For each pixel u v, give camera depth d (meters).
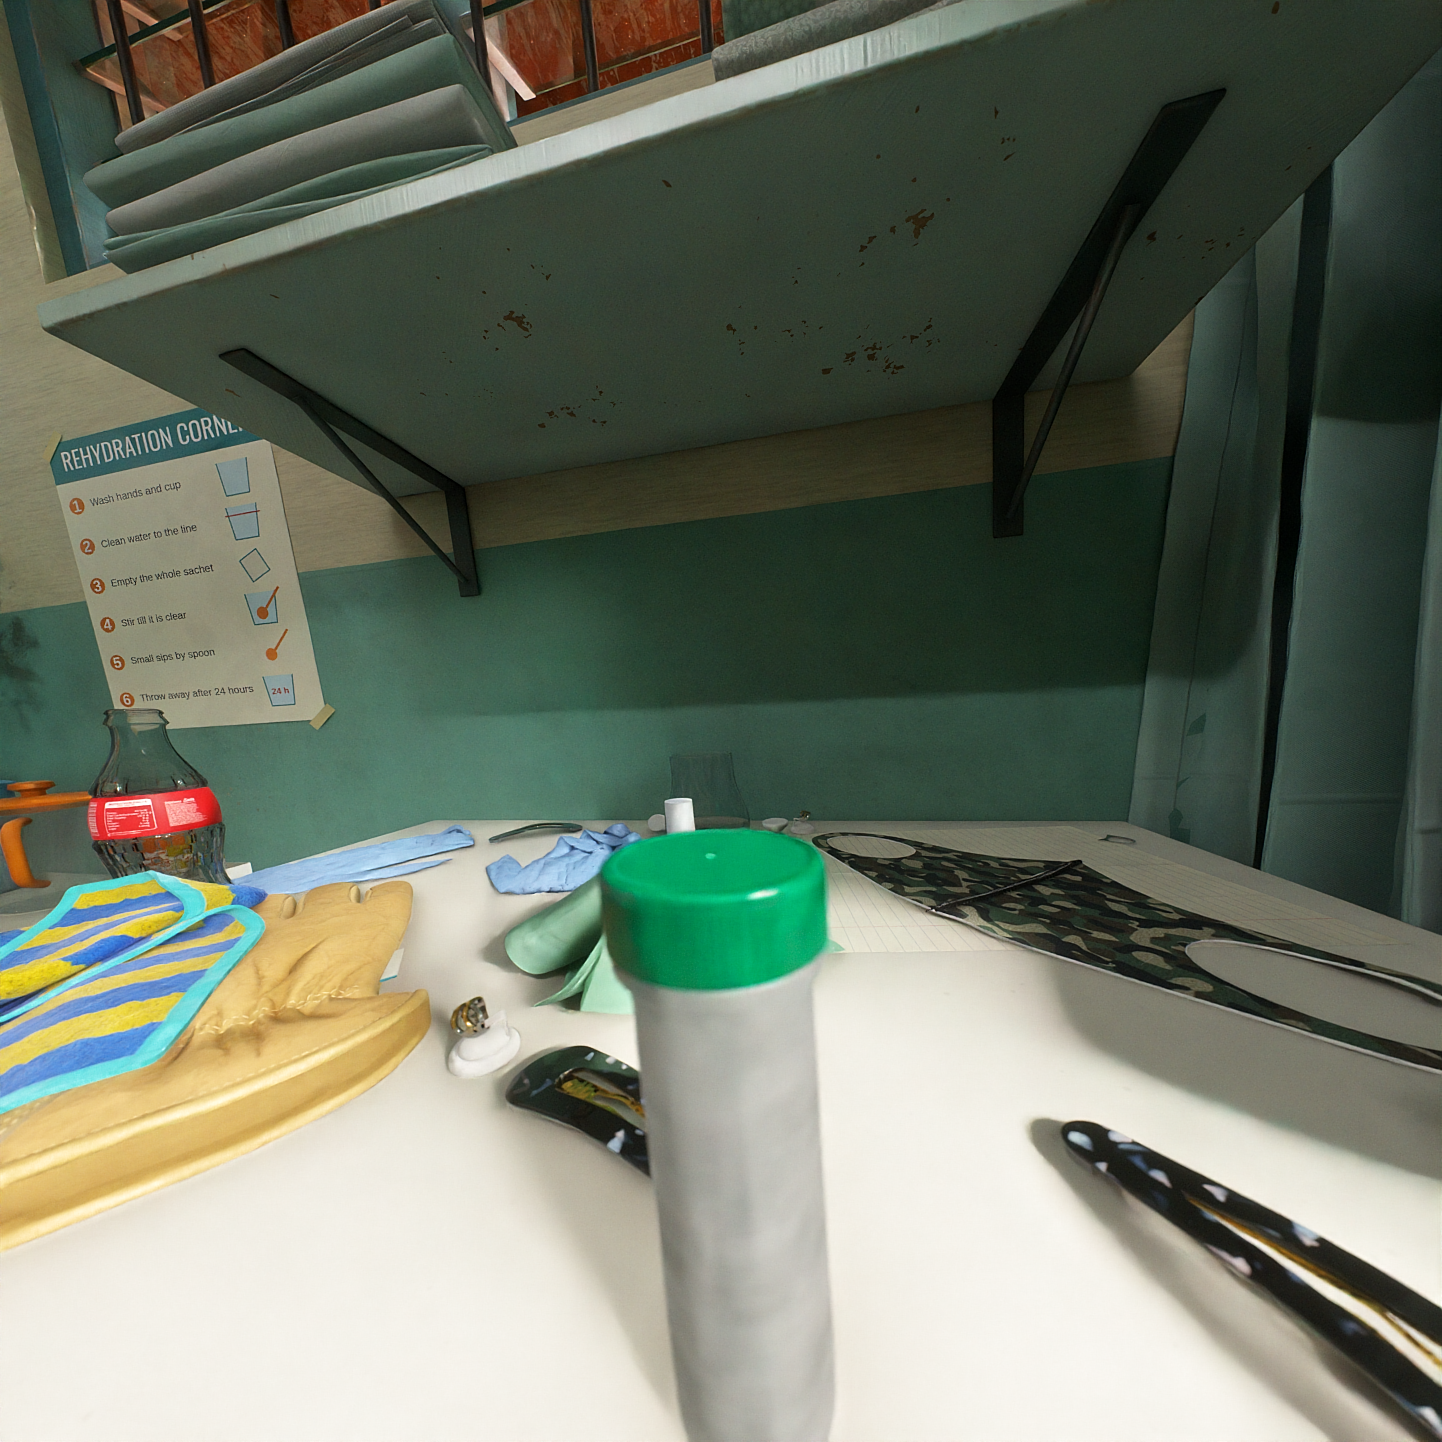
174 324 0.286
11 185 0.557
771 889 0.054
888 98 0.195
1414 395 0.250
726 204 0.233
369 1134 0.129
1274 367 0.293
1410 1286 0.086
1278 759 0.281
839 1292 0.089
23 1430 0.076
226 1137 0.127
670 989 0.053
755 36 0.217
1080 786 0.424
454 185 0.225
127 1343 0.087
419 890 0.321
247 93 0.262
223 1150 0.122
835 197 0.232
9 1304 0.094
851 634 0.444
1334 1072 0.135
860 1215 0.103
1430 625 0.209
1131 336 0.330
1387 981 0.175
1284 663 0.337
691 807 0.319
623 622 0.486
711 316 0.298
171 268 0.261
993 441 0.395
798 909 0.055
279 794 0.612
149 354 0.307
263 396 0.350
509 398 0.364
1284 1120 0.121
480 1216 0.106
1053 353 0.343
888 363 0.346
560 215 0.234
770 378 0.356
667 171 0.217
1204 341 0.351
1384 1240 0.094
